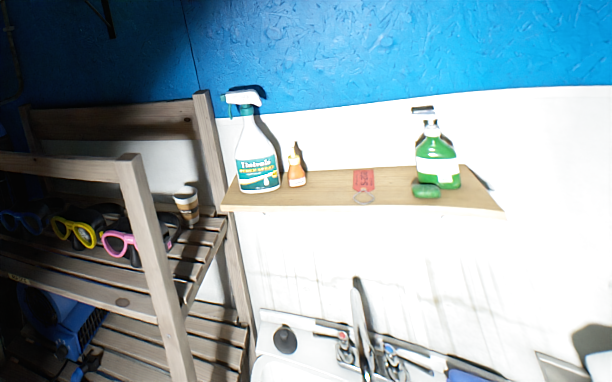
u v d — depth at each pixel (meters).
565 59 0.606
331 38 0.809
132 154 0.615
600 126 0.597
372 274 0.806
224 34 0.931
